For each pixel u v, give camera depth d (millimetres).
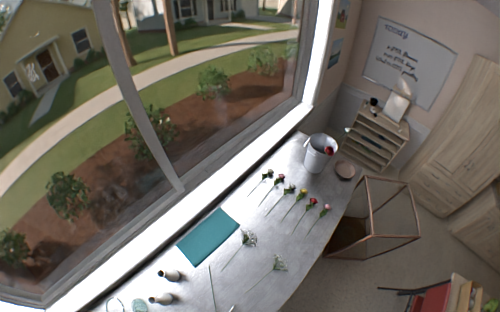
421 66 1169
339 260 1290
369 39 1467
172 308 490
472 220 813
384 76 1574
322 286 1140
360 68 1756
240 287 582
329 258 1276
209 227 766
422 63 1143
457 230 1005
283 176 942
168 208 769
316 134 953
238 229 772
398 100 1463
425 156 1333
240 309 513
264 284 591
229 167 950
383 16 1190
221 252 691
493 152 564
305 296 1094
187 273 612
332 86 1712
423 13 842
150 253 609
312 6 861
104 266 516
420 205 1549
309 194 897
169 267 622
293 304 1054
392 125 1537
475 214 801
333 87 1773
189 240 715
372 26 1350
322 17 886
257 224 789
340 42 1247
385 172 1971
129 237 634
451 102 1026
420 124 1472
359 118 1830
